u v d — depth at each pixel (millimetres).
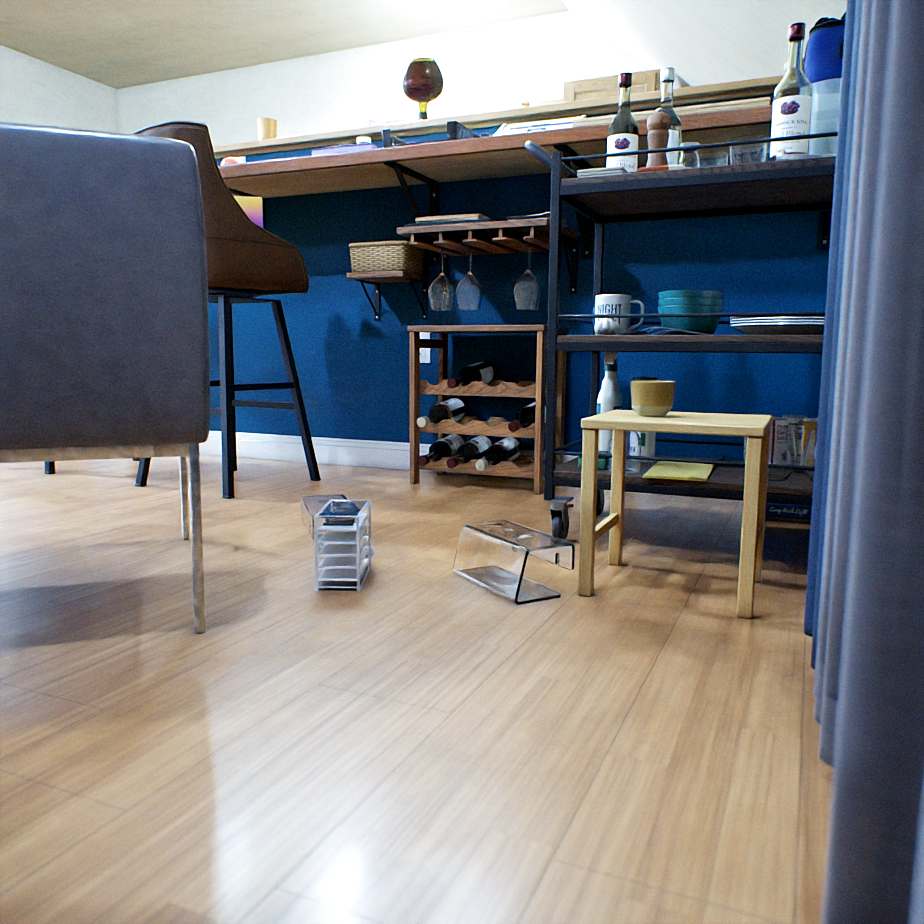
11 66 6274
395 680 1036
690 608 1343
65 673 1049
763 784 793
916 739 466
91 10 5538
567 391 2631
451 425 2541
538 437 2389
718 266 2393
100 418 1095
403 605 1345
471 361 2760
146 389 1110
